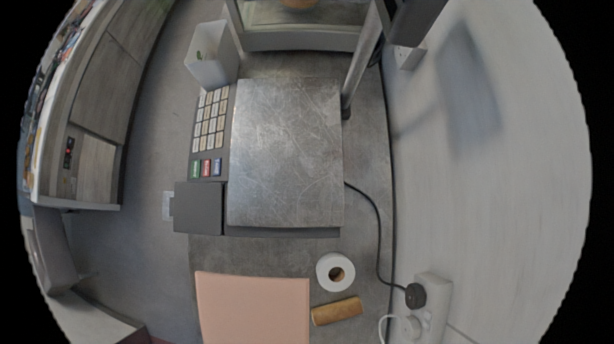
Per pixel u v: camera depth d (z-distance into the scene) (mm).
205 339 479
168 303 1314
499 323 162
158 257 1370
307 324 496
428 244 400
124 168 1454
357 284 528
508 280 174
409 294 351
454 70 295
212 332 484
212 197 450
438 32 315
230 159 448
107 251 1353
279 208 435
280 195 439
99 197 1123
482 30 200
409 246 485
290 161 449
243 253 536
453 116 319
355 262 537
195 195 450
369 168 574
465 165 295
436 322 286
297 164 449
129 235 1386
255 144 454
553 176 122
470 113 273
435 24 316
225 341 481
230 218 430
